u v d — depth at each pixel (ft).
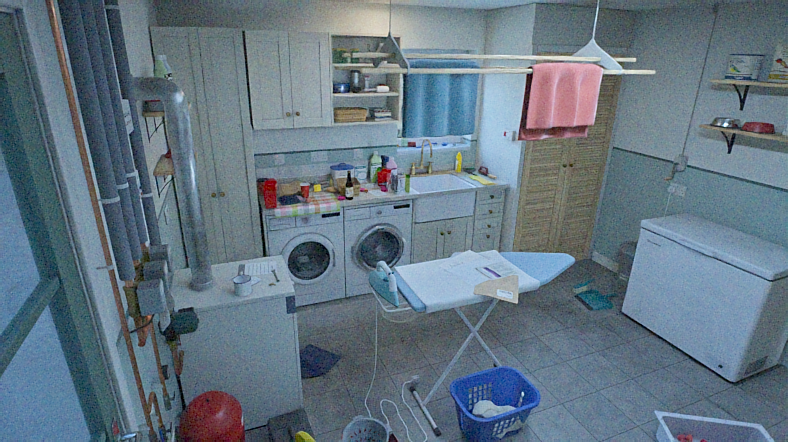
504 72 5.726
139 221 4.837
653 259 10.332
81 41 3.388
